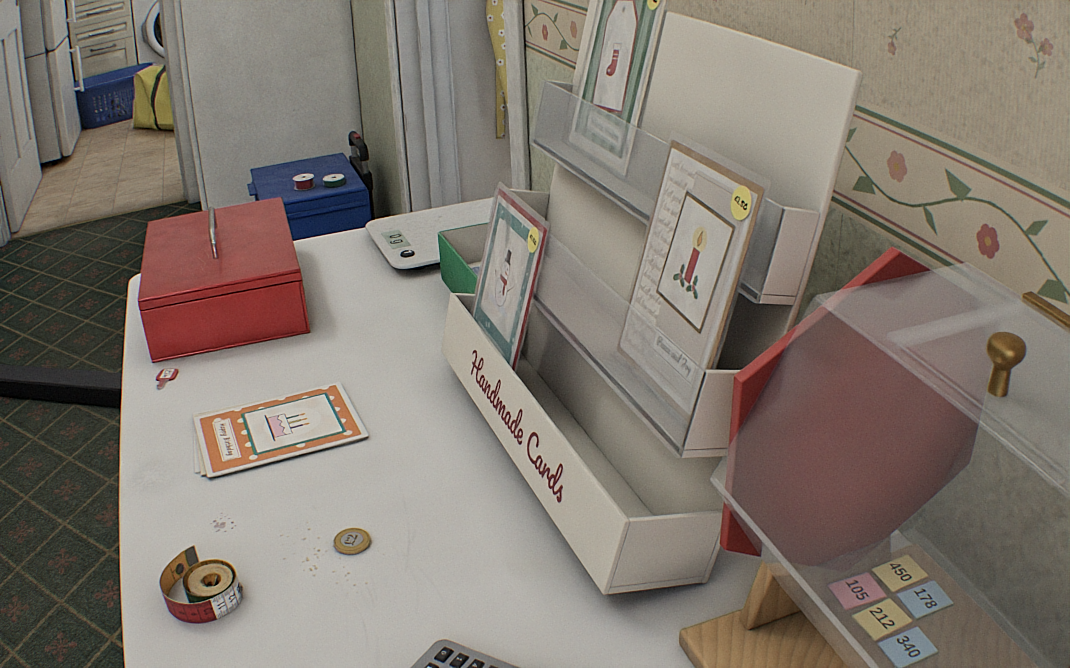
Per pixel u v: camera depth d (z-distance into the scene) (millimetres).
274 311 992
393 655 601
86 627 1593
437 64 2257
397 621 631
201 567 651
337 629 624
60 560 1766
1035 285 556
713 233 590
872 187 707
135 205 3750
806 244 553
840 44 701
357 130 2897
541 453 708
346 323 1034
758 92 603
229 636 615
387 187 2676
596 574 624
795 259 555
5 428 2225
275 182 2585
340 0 2699
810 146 555
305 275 1154
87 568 1748
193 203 3708
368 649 606
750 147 611
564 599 646
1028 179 543
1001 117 554
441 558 689
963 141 596
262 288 977
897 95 652
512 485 766
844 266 765
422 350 973
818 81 547
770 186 592
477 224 1112
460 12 2364
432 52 2240
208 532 718
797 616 594
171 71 3448
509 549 696
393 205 2638
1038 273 551
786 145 577
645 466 723
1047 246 539
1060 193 517
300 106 2798
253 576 672
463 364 863
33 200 3971
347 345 989
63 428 2225
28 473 2045
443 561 686
